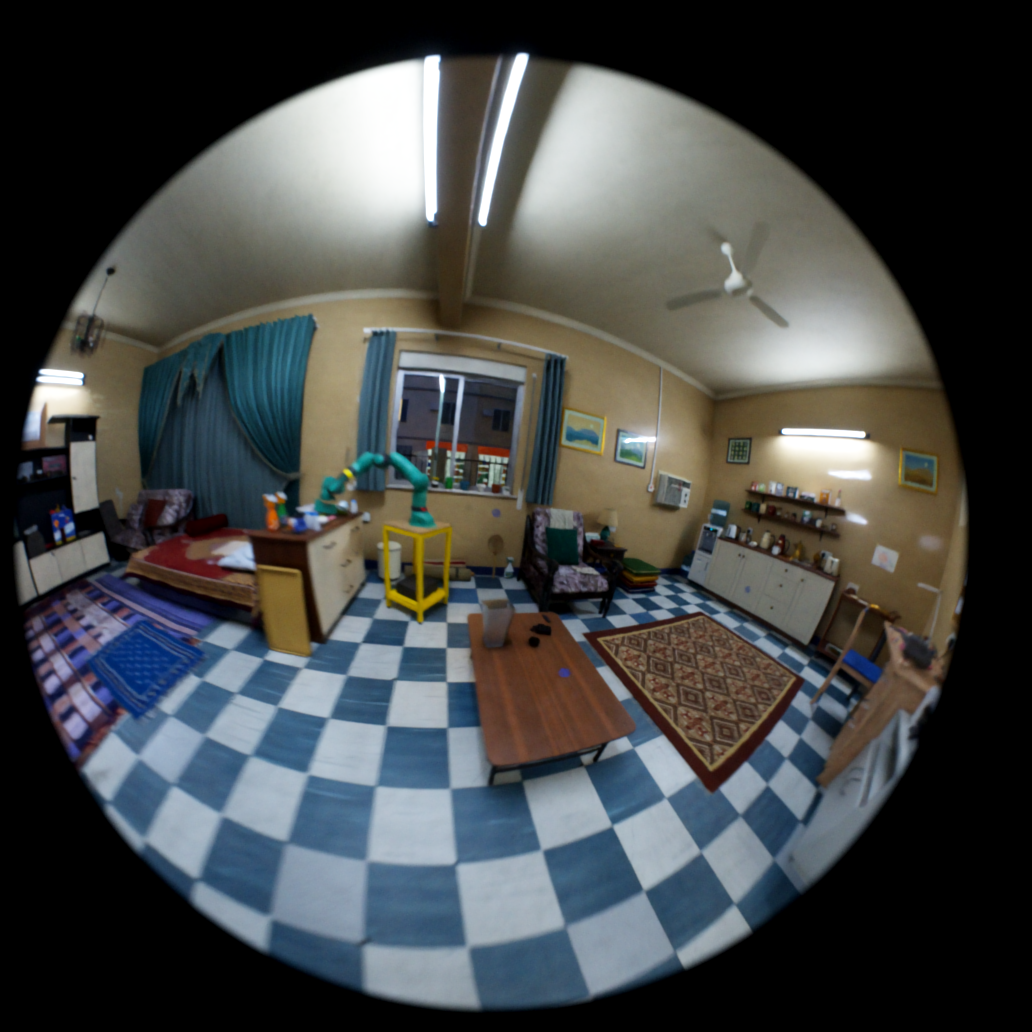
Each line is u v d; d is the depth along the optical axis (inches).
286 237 26.36
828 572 40.94
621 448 103.50
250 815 9.86
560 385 86.77
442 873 12.01
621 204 22.14
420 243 43.95
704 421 108.11
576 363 89.80
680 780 22.20
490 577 106.66
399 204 27.45
